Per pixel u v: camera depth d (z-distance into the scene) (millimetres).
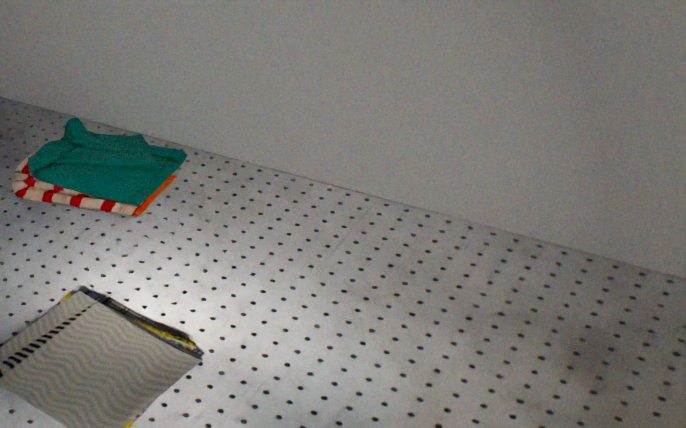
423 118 184
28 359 246
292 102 212
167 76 234
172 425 235
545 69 132
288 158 295
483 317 253
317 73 179
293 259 286
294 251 289
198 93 242
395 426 225
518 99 150
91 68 262
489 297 259
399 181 264
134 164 306
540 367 235
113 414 221
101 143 337
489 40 129
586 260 267
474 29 127
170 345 233
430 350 245
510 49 129
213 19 168
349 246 288
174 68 222
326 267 280
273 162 315
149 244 303
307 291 272
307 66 177
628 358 233
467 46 134
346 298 267
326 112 210
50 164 322
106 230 313
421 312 258
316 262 283
